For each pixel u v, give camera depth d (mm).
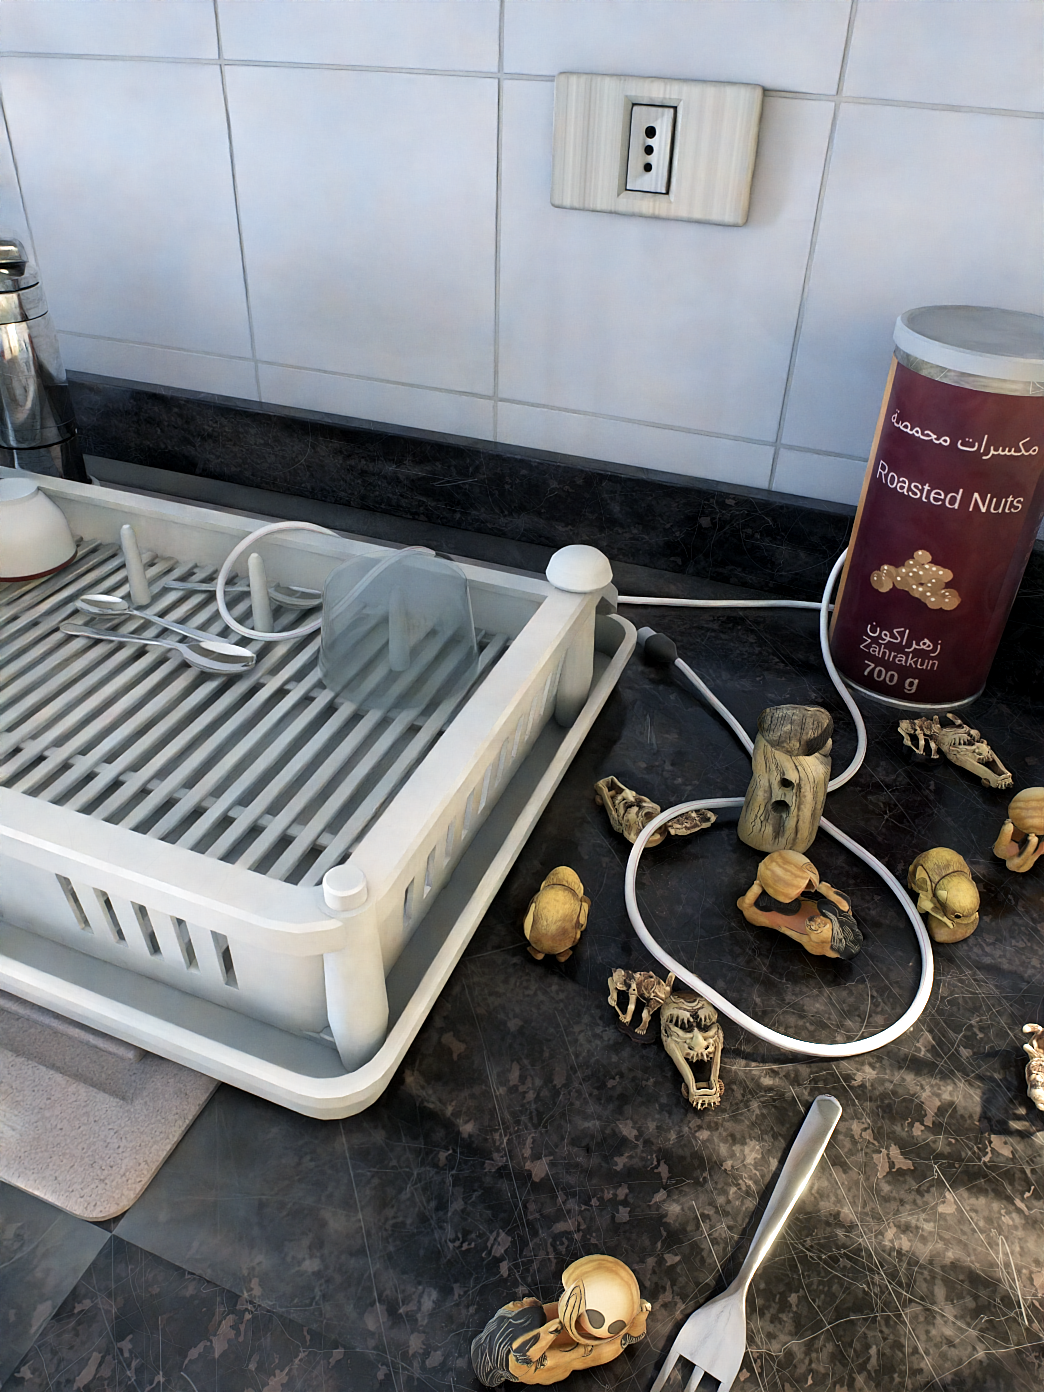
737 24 546
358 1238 334
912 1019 408
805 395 641
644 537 714
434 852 407
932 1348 310
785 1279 327
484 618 609
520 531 749
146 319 795
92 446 861
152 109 698
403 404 751
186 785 506
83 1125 359
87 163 739
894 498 540
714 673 618
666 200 601
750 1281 320
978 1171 359
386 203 673
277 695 571
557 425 715
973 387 487
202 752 509
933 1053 400
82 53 694
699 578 716
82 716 531
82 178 748
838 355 620
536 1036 402
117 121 712
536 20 581
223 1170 352
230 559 626
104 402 830
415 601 622
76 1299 315
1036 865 488
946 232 563
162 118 699
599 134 594
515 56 596
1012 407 486
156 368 817
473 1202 346
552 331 679
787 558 683
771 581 696
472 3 588
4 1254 325
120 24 673
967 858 491
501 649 600
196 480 830
